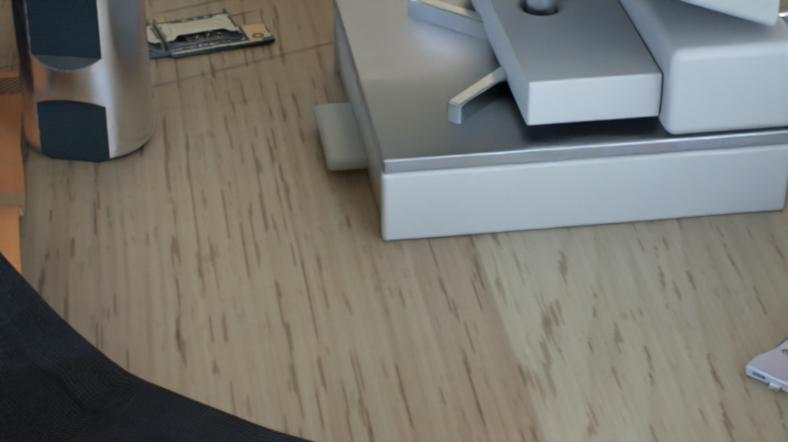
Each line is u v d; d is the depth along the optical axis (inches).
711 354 12.30
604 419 11.71
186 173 14.30
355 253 13.34
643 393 11.94
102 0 13.74
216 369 12.15
